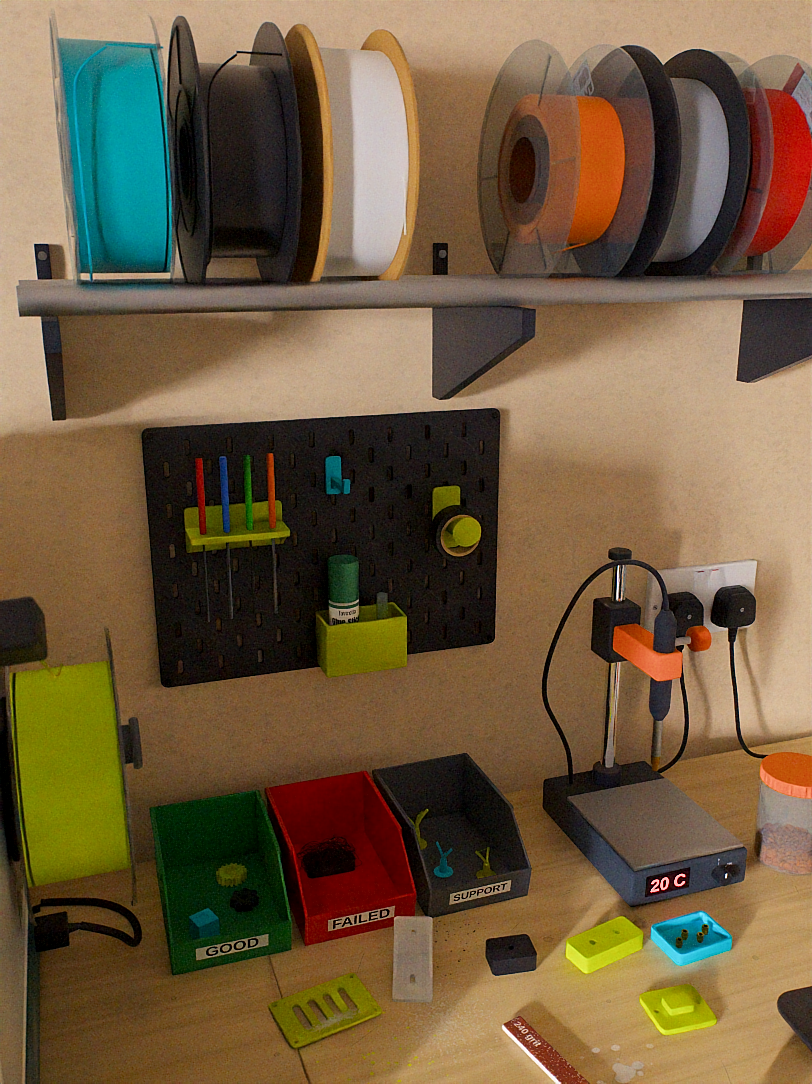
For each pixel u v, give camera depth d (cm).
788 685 131.0
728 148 85.2
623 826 103.3
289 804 106.2
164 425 96.2
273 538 98.7
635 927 92.9
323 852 105.3
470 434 105.4
